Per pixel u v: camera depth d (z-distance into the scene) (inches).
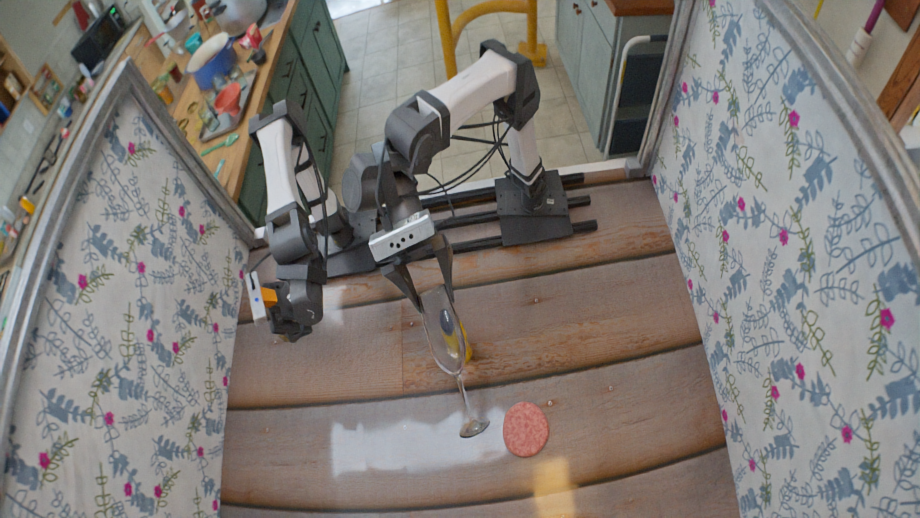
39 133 75.67
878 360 12.71
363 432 34.20
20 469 12.13
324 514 31.17
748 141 23.22
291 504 31.73
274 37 65.96
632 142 74.14
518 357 35.58
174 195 31.75
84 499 16.75
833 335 16.32
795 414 19.86
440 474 31.91
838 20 27.42
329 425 34.79
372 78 112.02
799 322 19.53
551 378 34.34
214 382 35.25
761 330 23.95
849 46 26.88
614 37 61.73
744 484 25.93
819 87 14.13
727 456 28.65
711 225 30.24
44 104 75.76
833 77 12.98
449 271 25.40
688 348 33.50
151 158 28.46
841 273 15.50
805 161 17.60
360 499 31.56
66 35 83.22
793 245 19.71
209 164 52.04
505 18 117.71
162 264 29.50
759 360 24.30
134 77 24.43
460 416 33.92
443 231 42.50
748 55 21.20
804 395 18.99
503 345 36.26
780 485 21.01
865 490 12.79
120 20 99.23
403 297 39.69
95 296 21.20
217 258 38.43
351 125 103.74
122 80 23.27
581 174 42.64
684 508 27.60
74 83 89.83
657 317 35.28
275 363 38.18
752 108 22.04
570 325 36.22
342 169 96.74
